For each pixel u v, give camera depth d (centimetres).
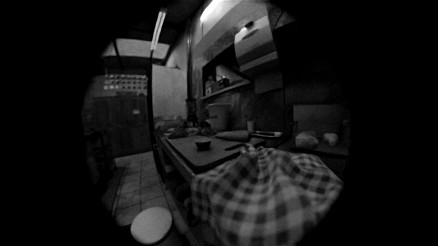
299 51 35.7
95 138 101.5
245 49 47.5
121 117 230.0
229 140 36.9
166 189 121.6
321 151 18.5
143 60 249.7
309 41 26.9
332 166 12.9
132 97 241.1
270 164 13.7
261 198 9.6
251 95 70.9
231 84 80.8
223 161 21.1
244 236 6.0
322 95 36.6
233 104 86.1
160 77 120.4
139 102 258.8
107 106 200.3
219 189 10.6
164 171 120.8
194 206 14.3
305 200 5.7
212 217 11.3
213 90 111.8
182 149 28.1
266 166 14.3
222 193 10.3
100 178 89.0
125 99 232.5
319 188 8.8
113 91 238.2
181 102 145.2
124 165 185.0
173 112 138.3
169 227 38.4
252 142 32.0
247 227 6.6
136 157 239.7
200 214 13.0
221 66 260.1
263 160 20.2
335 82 30.1
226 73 275.1
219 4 81.9
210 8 95.6
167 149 34.6
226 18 74.4
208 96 108.7
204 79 120.9
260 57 44.8
